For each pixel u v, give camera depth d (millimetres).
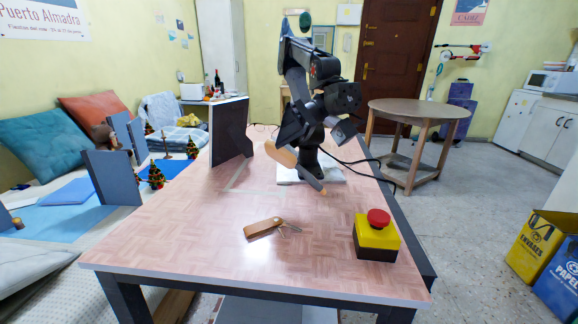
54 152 1180
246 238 454
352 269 393
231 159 794
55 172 1166
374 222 395
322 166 733
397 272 389
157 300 848
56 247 771
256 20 3265
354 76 3436
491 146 3492
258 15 3237
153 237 451
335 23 3186
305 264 400
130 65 1868
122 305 456
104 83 1646
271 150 493
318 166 710
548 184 2448
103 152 882
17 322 556
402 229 492
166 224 486
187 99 2435
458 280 1360
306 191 616
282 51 710
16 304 576
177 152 1518
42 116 1221
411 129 3694
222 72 3078
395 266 400
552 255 1234
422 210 1981
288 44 663
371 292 355
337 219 513
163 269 385
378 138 3725
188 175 683
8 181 1149
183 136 1579
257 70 3546
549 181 2510
